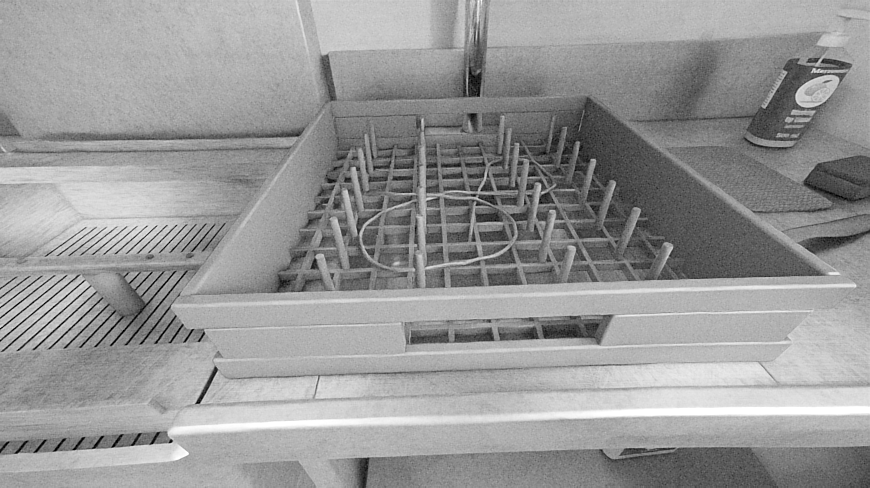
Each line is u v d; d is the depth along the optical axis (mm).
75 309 604
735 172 587
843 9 561
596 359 306
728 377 303
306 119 709
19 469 291
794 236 393
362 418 259
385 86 735
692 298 257
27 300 623
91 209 810
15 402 300
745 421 265
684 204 397
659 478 837
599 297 253
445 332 333
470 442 280
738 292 254
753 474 845
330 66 708
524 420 259
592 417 259
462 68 717
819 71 584
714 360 311
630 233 376
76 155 698
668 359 309
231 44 622
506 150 566
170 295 624
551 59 711
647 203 465
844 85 696
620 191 531
